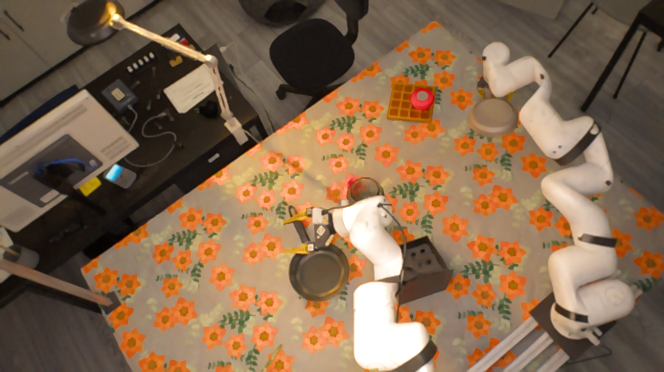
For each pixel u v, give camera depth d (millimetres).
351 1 2135
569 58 2774
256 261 1677
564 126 1187
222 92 1730
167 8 3331
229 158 2227
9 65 2967
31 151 1573
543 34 2861
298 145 1838
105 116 1663
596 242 1144
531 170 1682
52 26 2964
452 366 1466
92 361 2423
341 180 1758
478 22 2954
